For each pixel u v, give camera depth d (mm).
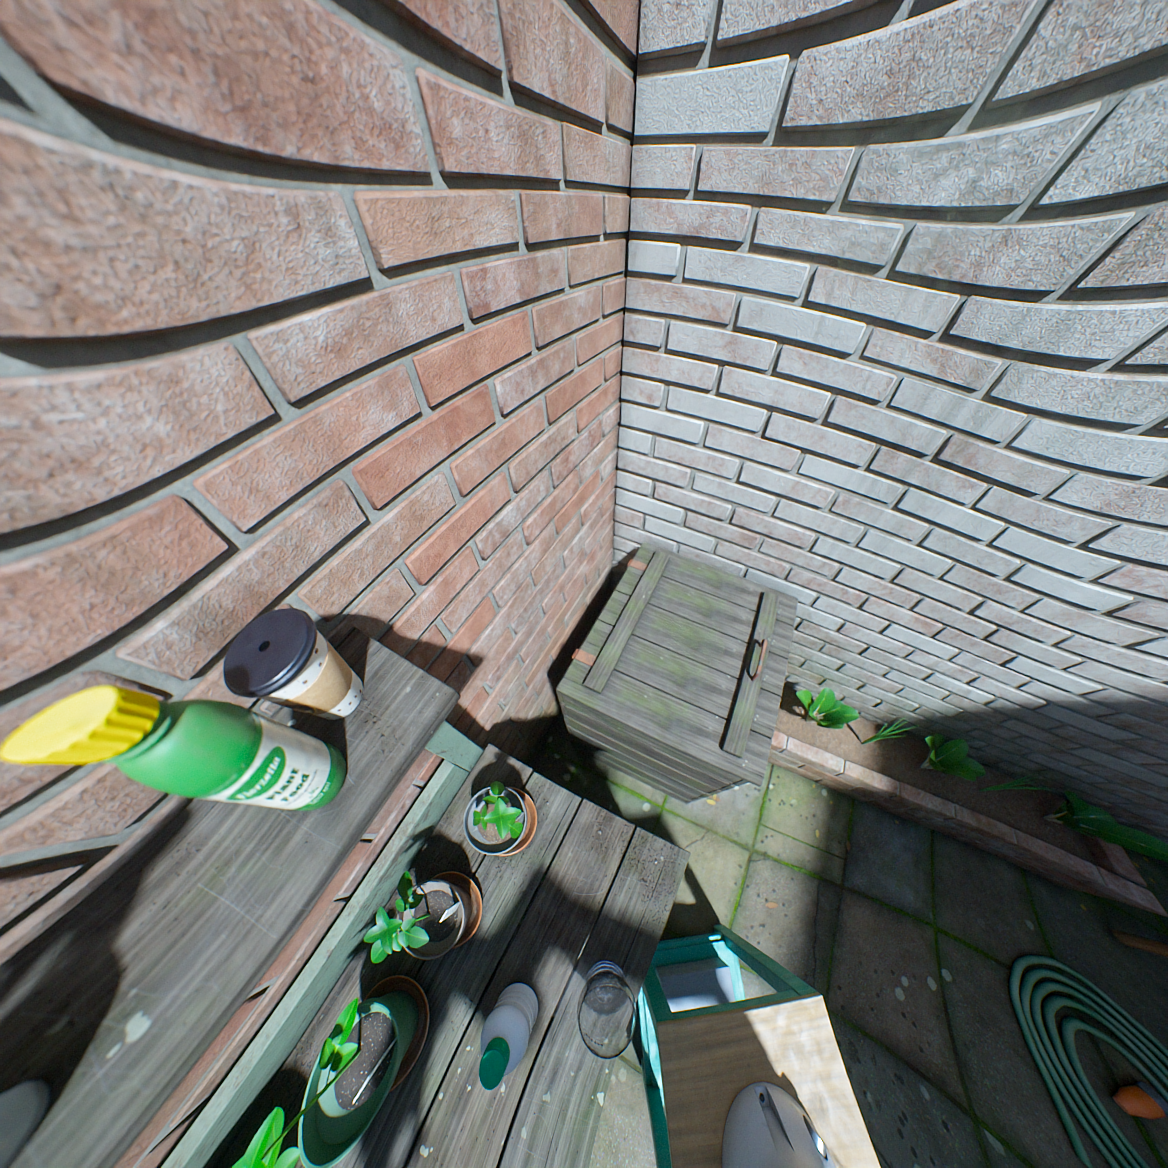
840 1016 931
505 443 550
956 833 1186
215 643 261
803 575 1028
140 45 154
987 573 739
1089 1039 929
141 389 176
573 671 902
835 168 417
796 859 1230
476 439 494
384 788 286
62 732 129
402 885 468
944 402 561
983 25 331
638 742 933
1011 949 1022
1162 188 354
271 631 254
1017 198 377
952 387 541
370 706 330
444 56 247
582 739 1249
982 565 728
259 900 224
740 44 387
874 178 409
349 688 312
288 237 206
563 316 546
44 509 164
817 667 1305
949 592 822
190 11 161
